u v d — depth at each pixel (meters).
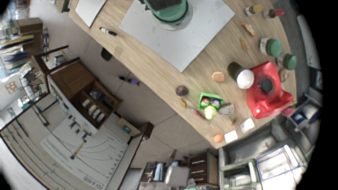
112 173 1.287
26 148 0.573
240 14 0.207
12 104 2.337
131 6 0.306
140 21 0.337
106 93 1.767
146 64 0.450
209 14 0.250
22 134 0.609
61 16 1.186
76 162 1.030
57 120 1.174
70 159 0.993
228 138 0.490
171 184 0.057
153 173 2.647
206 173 1.471
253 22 0.199
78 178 0.899
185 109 0.500
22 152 0.500
